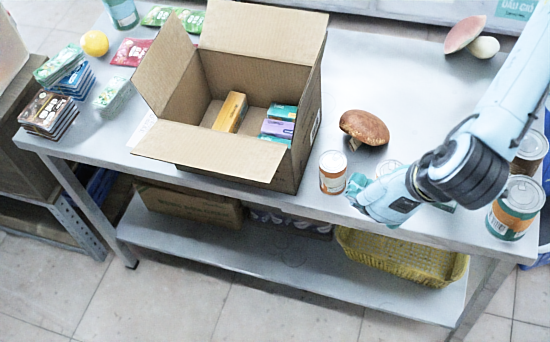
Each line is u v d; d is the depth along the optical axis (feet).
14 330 5.767
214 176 3.588
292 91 3.650
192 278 5.915
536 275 5.541
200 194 4.909
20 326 5.788
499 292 5.483
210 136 3.099
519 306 5.377
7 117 4.289
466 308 4.222
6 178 4.858
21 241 6.409
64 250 6.281
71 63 3.998
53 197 5.032
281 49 3.431
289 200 3.453
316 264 5.085
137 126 3.948
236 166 2.893
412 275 4.727
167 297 5.817
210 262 5.213
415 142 3.617
